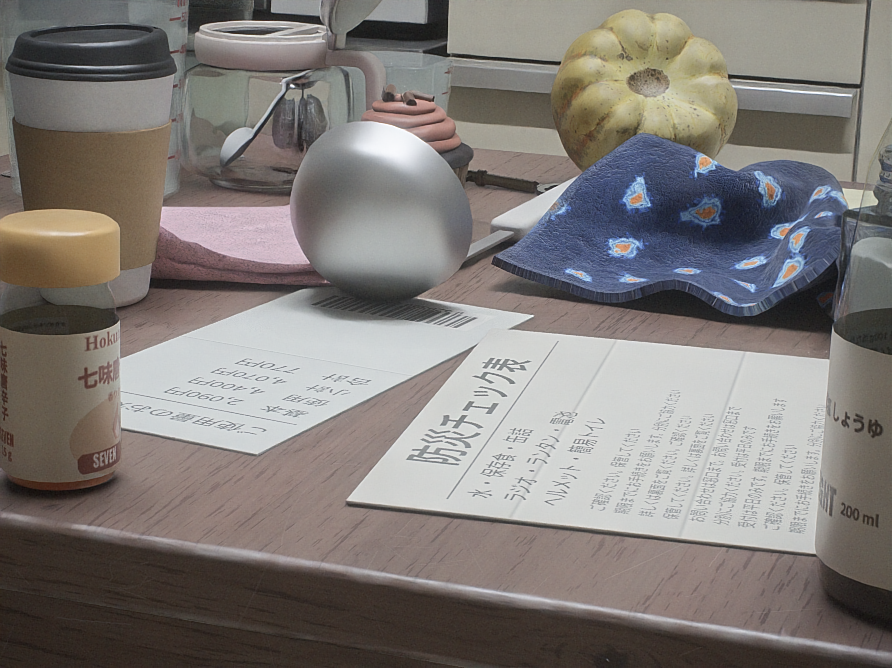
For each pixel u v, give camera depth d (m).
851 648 0.527
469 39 2.251
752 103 2.133
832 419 0.545
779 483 0.644
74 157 0.801
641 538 0.597
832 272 0.828
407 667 0.616
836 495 0.544
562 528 0.603
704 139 1.052
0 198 1.036
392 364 0.762
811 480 0.648
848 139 2.144
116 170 0.807
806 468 0.660
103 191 0.808
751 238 0.934
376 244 0.813
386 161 0.809
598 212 0.917
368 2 1.067
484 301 0.863
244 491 0.626
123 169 0.808
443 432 0.682
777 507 0.623
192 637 0.638
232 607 0.581
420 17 2.285
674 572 0.572
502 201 1.069
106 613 0.647
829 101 2.107
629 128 1.043
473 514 0.608
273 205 1.041
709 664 0.538
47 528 0.595
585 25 2.206
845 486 0.540
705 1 2.158
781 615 0.545
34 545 0.597
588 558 0.581
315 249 0.832
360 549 0.582
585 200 0.917
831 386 0.545
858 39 2.117
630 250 0.916
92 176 0.805
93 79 0.791
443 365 0.767
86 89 0.793
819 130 2.151
